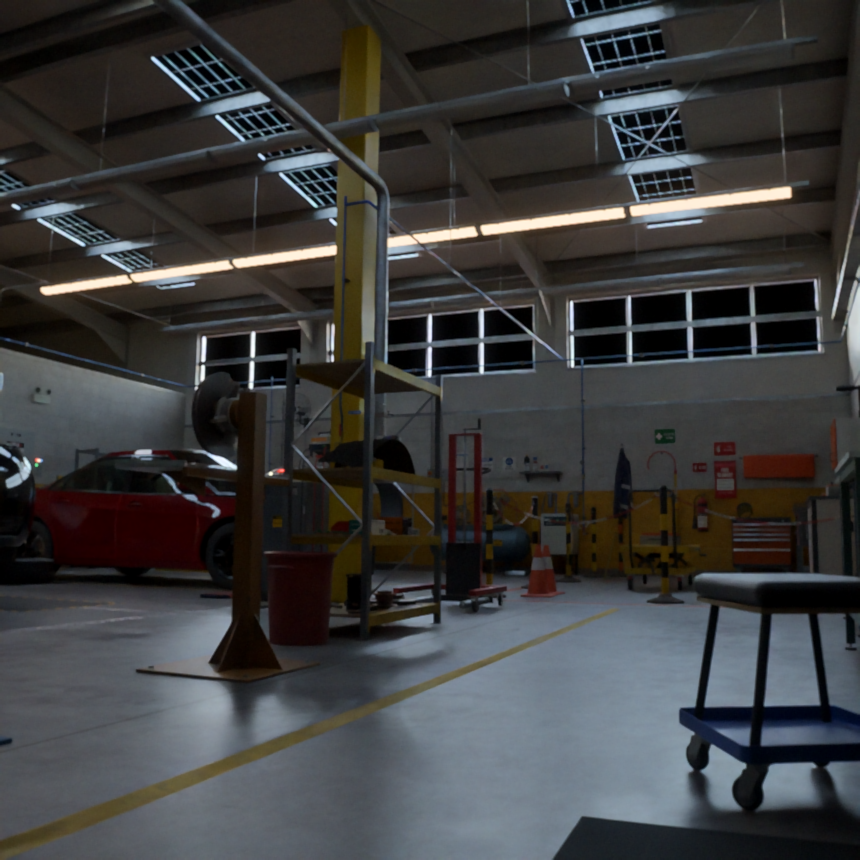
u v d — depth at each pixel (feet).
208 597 22.583
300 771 5.996
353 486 16.911
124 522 28.025
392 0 24.054
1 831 4.589
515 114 29.260
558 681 9.968
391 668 10.867
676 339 40.164
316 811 5.112
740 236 37.370
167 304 49.440
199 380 50.164
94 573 35.323
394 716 7.925
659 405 39.557
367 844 4.562
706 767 6.024
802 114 28.247
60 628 14.691
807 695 9.014
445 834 4.736
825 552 23.220
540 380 41.890
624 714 8.075
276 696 8.836
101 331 50.272
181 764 6.109
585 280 41.618
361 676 10.207
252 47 26.381
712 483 38.246
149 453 29.086
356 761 6.295
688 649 12.913
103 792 5.379
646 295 40.953
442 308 44.367
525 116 29.179
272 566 12.977
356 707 8.326
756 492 37.485
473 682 9.864
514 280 42.920
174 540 27.184
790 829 4.787
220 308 48.365
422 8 24.325
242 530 10.678
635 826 4.817
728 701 8.713
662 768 6.139
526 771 6.062
